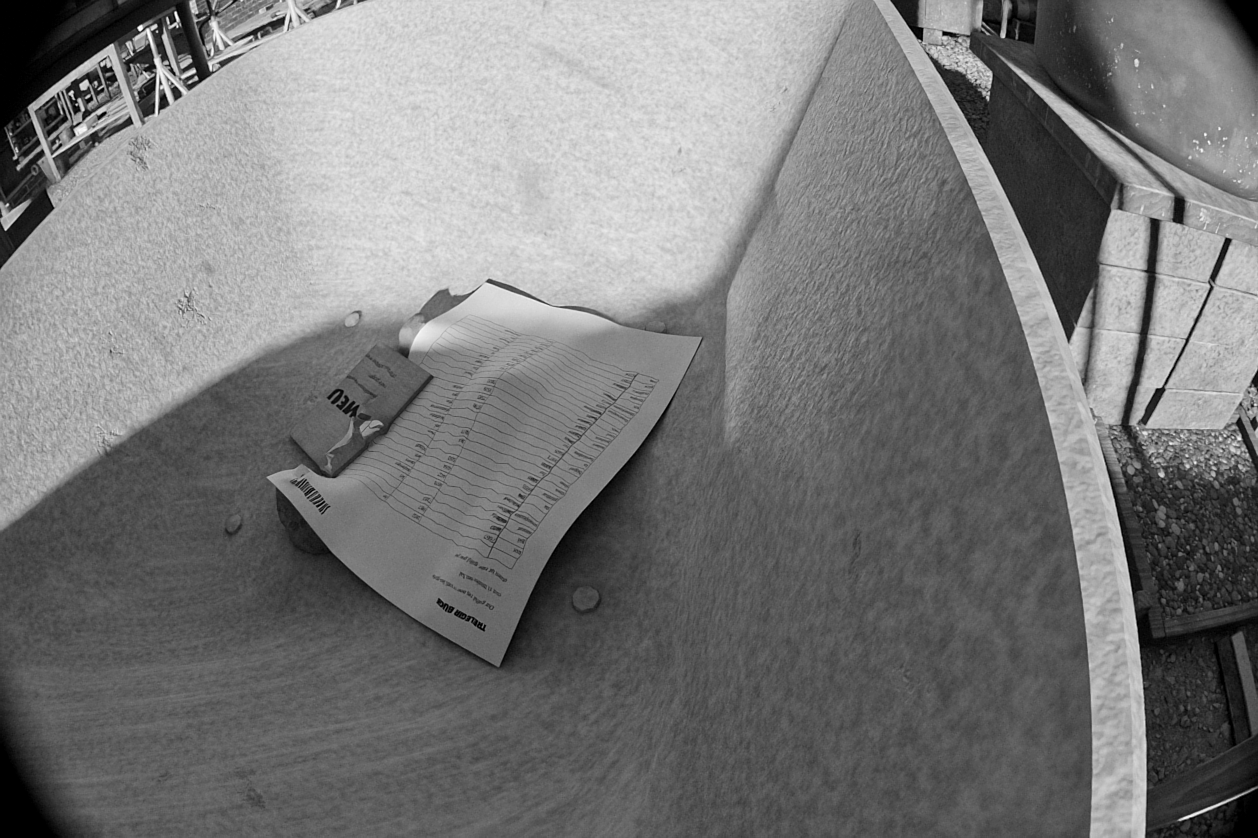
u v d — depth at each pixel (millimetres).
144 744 233
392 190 590
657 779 243
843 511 192
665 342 501
